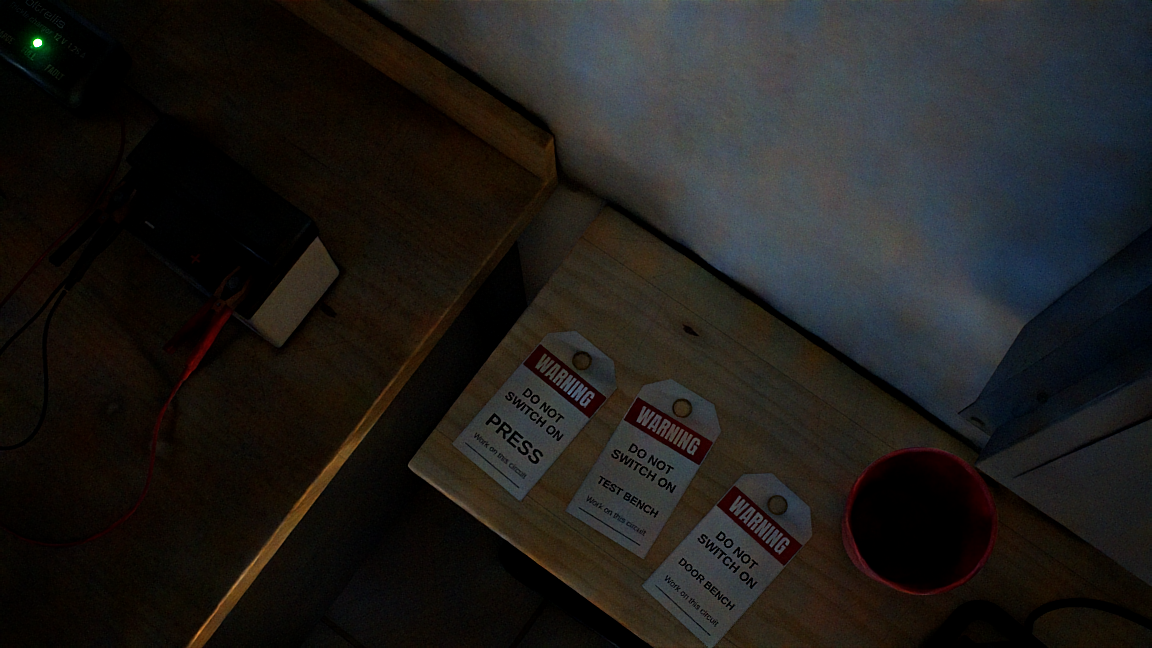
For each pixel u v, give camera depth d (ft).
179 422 3.329
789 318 3.369
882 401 3.292
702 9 2.254
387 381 3.344
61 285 3.431
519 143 3.334
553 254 4.366
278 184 3.502
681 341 3.351
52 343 3.398
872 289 2.841
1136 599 3.136
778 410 3.294
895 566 3.152
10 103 3.595
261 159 3.524
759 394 3.307
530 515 3.239
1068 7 1.620
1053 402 2.034
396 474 5.279
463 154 3.510
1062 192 2.002
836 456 3.257
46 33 3.490
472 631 6.034
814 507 3.224
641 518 3.225
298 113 3.558
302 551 4.679
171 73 3.604
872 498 3.200
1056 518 2.295
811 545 3.199
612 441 3.280
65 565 3.235
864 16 1.945
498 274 4.061
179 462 3.301
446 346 4.691
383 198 3.482
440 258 3.431
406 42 3.335
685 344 3.348
